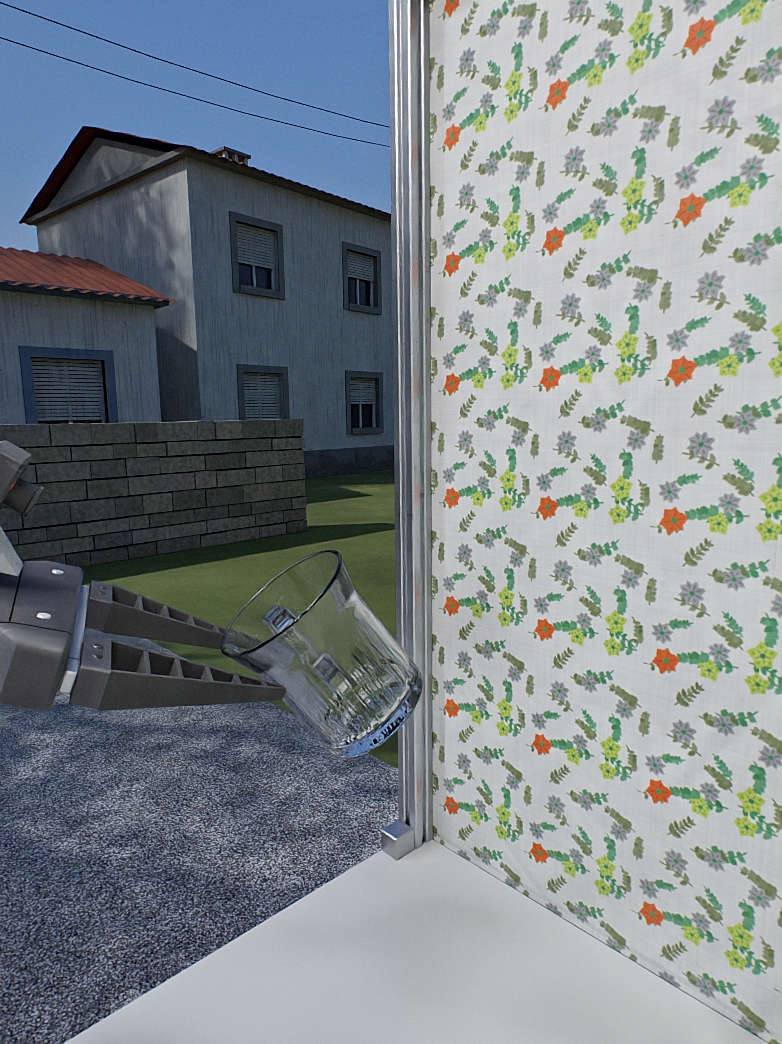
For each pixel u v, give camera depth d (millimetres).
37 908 1733
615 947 635
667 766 575
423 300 699
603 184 554
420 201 686
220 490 7024
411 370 698
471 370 678
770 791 516
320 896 712
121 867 1887
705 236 502
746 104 472
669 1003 577
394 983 601
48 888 1807
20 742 2628
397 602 757
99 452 6126
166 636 396
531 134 597
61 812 2155
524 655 672
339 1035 552
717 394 509
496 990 592
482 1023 561
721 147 487
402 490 733
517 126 606
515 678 684
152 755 2511
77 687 286
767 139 465
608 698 609
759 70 464
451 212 672
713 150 491
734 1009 557
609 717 610
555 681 649
